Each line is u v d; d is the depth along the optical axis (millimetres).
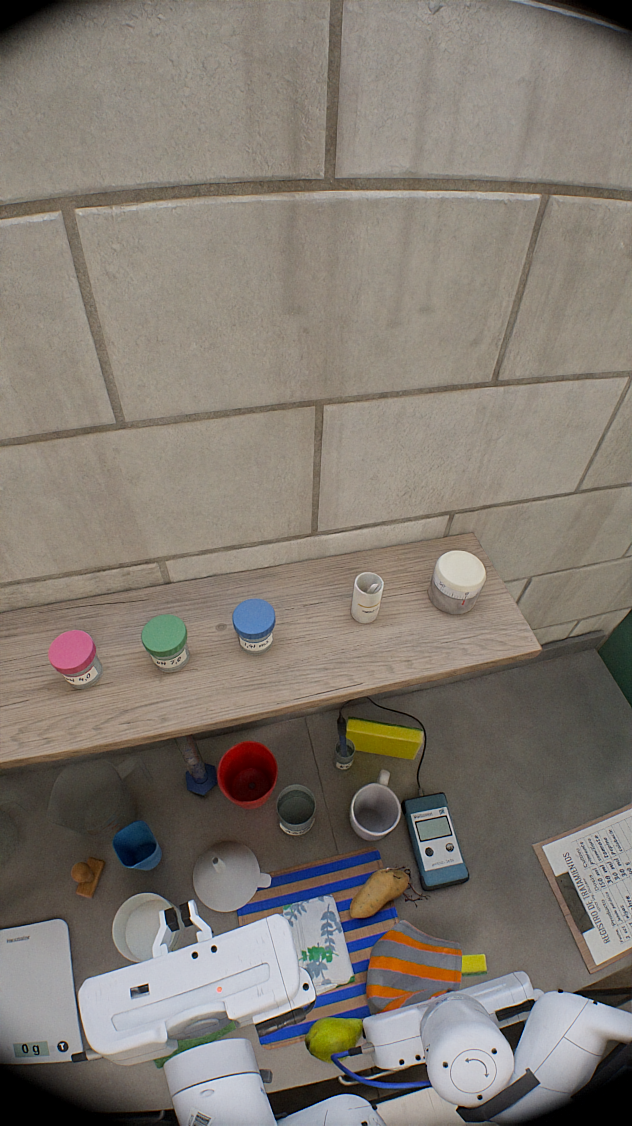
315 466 605
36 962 741
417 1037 492
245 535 655
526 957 788
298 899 843
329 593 676
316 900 834
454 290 478
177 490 576
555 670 1151
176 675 593
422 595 679
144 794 951
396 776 990
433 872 852
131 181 352
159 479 559
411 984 693
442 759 1014
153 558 652
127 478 548
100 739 540
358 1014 733
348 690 588
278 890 851
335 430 567
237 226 394
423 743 1035
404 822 935
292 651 618
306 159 369
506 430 631
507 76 350
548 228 451
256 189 382
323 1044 658
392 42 321
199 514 610
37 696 568
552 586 951
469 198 417
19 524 555
